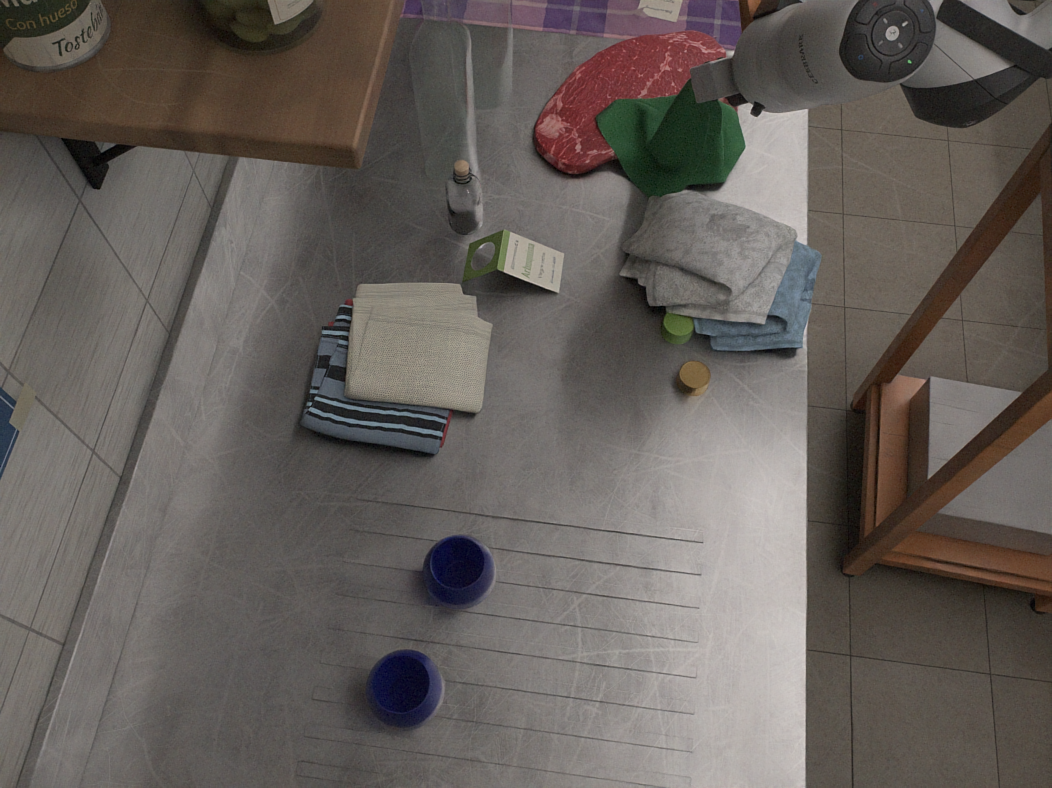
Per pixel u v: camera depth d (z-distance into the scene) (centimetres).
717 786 83.6
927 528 169.4
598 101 115.6
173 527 93.8
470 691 87.0
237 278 106.2
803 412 99.4
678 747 84.8
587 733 85.3
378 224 109.7
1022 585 168.8
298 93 58.2
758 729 85.6
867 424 183.8
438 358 99.3
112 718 86.0
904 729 170.9
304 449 97.5
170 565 92.1
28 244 68.3
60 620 79.2
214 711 86.2
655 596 90.7
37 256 69.5
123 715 86.1
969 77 76.7
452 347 100.3
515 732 85.5
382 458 97.0
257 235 109.0
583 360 102.0
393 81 119.3
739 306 99.1
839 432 196.3
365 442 96.1
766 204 111.1
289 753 84.7
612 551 92.8
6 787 74.0
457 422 98.8
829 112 233.7
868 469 178.3
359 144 57.1
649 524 94.0
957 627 178.9
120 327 83.3
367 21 60.8
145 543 90.8
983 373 202.3
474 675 87.5
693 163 109.8
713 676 87.7
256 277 106.5
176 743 85.0
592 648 88.8
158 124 57.1
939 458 166.9
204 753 84.7
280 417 99.0
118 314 82.7
